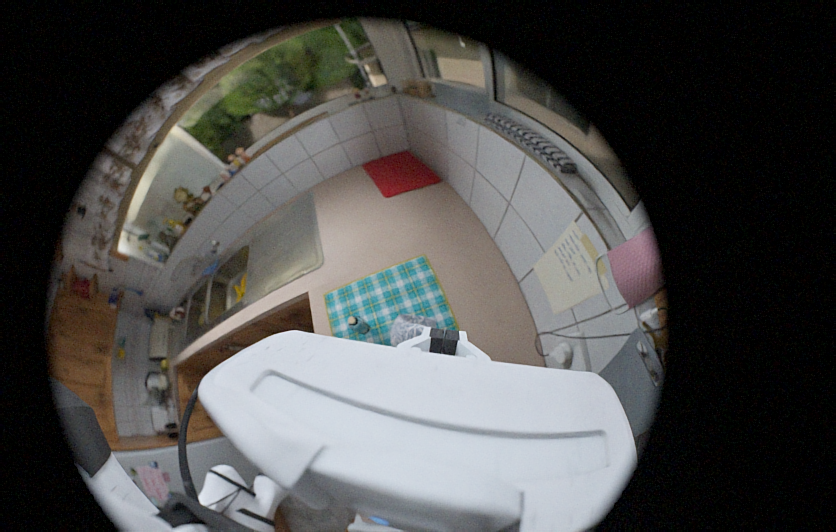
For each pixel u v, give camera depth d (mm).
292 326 918
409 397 54
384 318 475
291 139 453
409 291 465
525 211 223
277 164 551
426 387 57
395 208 535
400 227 514
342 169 667
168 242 659
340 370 71
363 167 634
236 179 539
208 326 812
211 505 189
